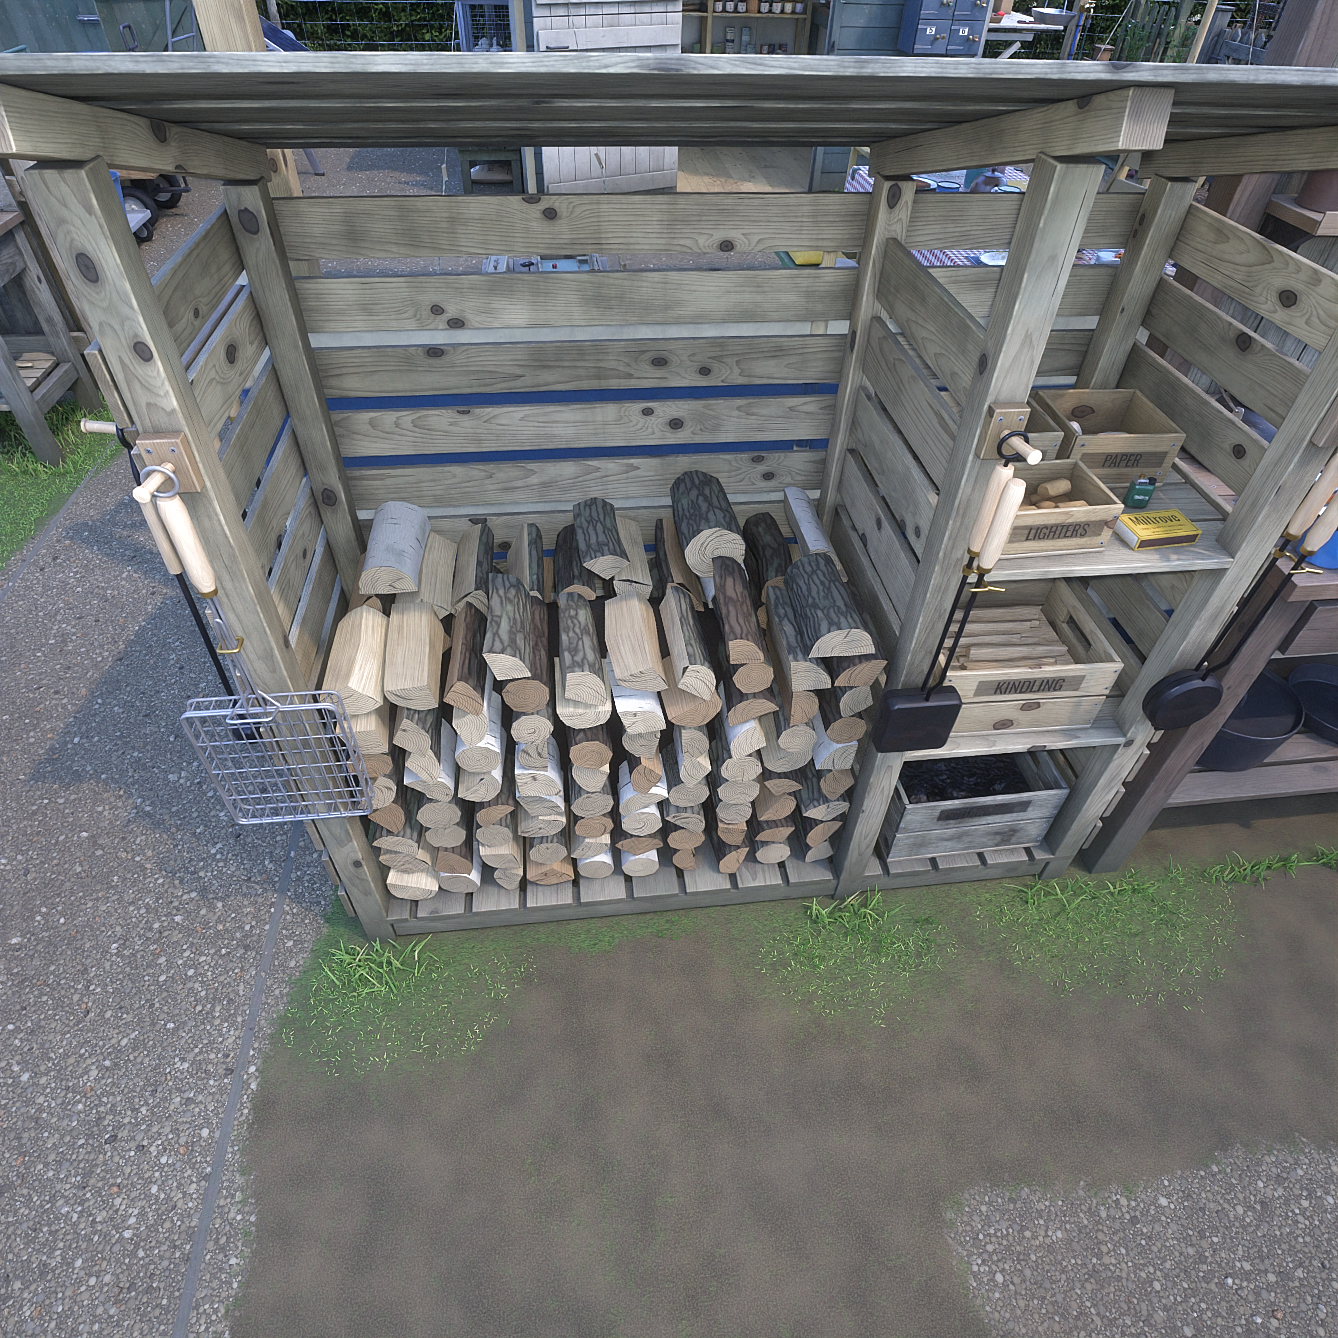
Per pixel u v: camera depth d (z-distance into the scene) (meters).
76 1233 1.374
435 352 1.469
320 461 1.525
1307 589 1.312
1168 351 1.571
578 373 1.527
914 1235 1.405
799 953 1.759
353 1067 1.581
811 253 3.561
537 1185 1.447
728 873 1.820
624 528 1.647
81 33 5.027
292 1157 1.467
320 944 1.760
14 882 1.845
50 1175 1.434
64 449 3.194
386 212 1.307
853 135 1.244
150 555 2.721
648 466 1.678
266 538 1.326
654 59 0.675
